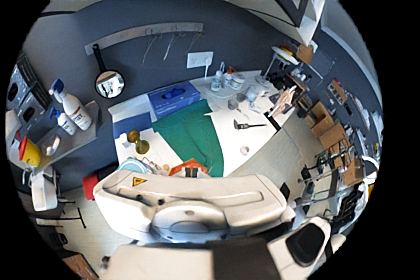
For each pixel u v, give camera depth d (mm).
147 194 82
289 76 1287
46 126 184
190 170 156
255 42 549
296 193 1013
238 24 391
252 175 117
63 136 250
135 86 442
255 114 573
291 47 779
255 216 53
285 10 102
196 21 320
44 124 168
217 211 58
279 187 1105
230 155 421
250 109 580
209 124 493
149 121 464
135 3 160
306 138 1695
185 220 57
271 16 227
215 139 455
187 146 424
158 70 445
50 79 121
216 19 337
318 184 1029
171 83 549
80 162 526
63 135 252
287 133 1683
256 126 518
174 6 230
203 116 508
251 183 99
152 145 410
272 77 980
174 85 525
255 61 735
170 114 492
